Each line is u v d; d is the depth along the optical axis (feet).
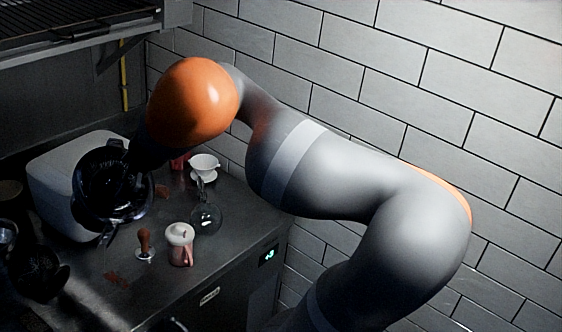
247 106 2.530
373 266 1.867
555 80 3.003
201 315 4.579
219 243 4.636
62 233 4.277
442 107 3.624
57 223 4.222
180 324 4.227
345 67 4.050
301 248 5.383
